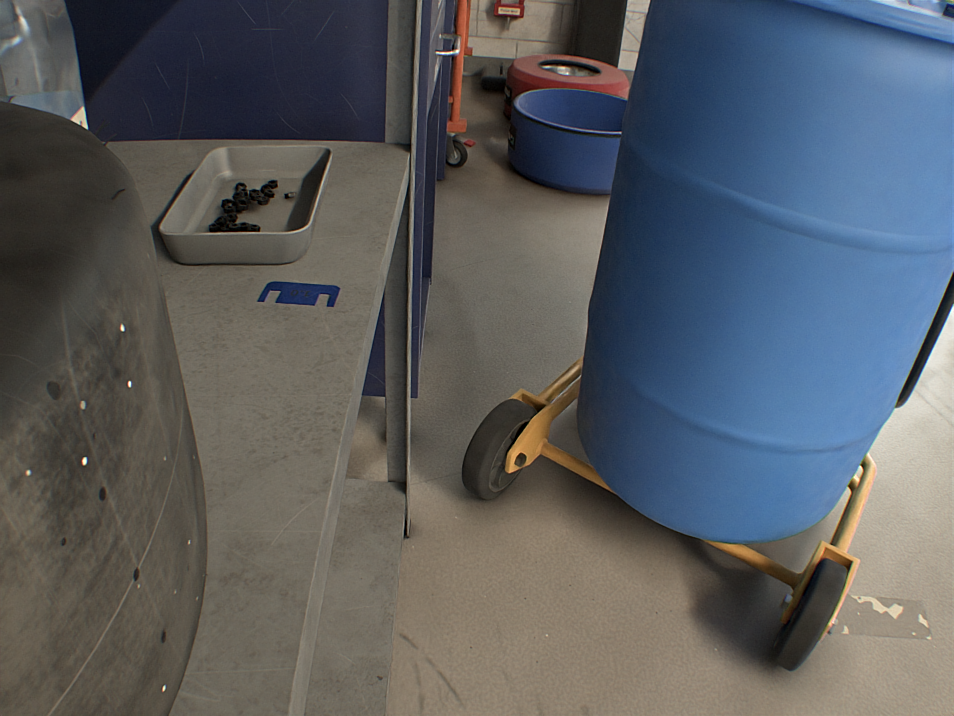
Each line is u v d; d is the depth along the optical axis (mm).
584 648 1069
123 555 219
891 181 730
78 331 194
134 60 918
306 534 379
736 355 908
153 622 243
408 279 909
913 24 628
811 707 996
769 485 1020
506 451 1240
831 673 1044
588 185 2332
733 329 891
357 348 511
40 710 180
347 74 951
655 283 946
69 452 185
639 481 1120
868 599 1161
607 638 1085
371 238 639
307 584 354
